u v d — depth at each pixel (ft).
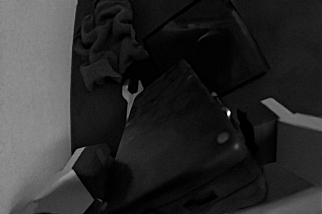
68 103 1.161
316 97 0.486
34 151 0.942
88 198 0.214
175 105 0.261
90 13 0.947
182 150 0.168
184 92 0.275
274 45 0.543
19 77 0.833
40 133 0.978
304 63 0.499
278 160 0.176
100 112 0.937
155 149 0.204
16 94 0.826
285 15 0.514
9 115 0.796
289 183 0.534
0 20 0.691
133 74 0.821
